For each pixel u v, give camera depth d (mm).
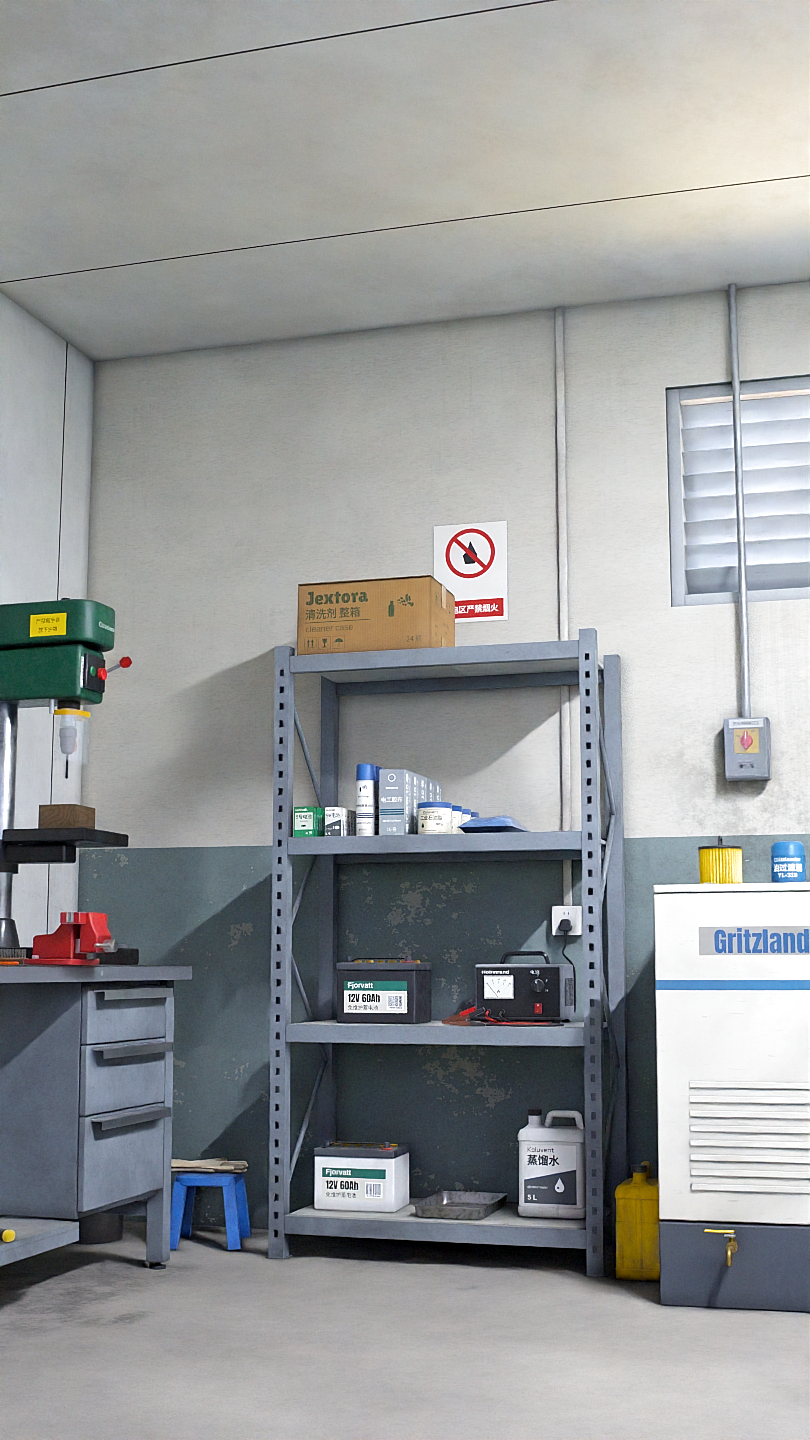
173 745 5350
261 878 5195
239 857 5227
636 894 4843
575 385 5121
